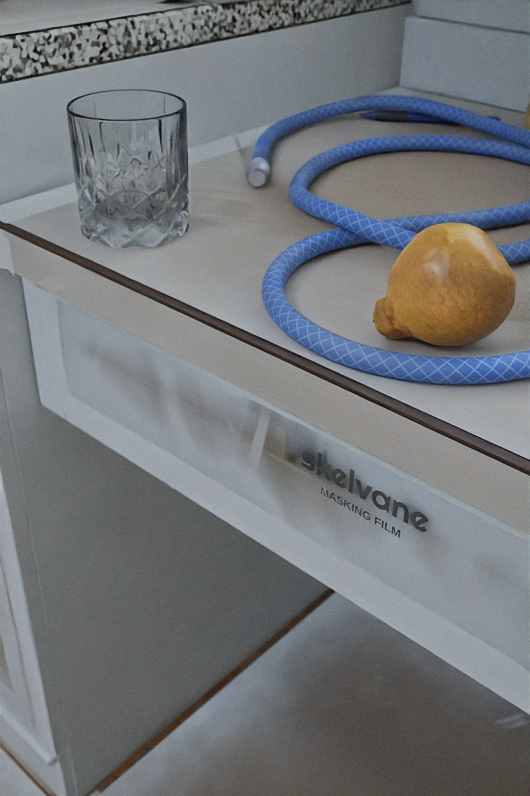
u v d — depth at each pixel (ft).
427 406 1.497
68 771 3.526
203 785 3.710
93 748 3.591
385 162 2.612
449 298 1.525
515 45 3.038
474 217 2.124
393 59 3.334
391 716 4.012
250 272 1.946
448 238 1.540
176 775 3.748
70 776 3.551
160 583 3.501
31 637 3.053
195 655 3.921
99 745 3.616
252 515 2.094
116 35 2.363
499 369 1.531
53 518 2.894
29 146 2.290
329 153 2.530
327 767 3.789
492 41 3.089
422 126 2.941
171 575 3.537
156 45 2.476
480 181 2.478
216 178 2.474
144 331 1.951
